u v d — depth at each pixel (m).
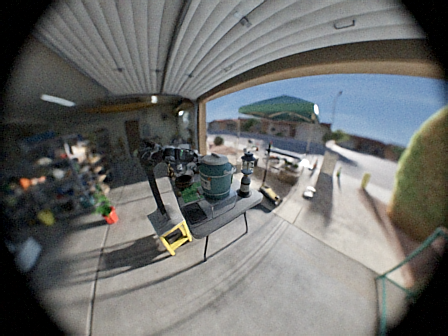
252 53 0.715
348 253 0.574
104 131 2.910
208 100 2.462
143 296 0.354
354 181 2.249
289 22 0.299
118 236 0.818
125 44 0.380
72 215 0.677
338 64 0.399
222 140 7.244
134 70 0.800
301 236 1.048
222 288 0.574
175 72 1.126
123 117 3.381
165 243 0.738
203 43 0.632
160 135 4.899
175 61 0.863
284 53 0.597
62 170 0.845
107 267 0.425
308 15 0.201
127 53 0.488
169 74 1.152
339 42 0.252
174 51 0.682
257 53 0.699
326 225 1.099
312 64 0.556
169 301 0.391
